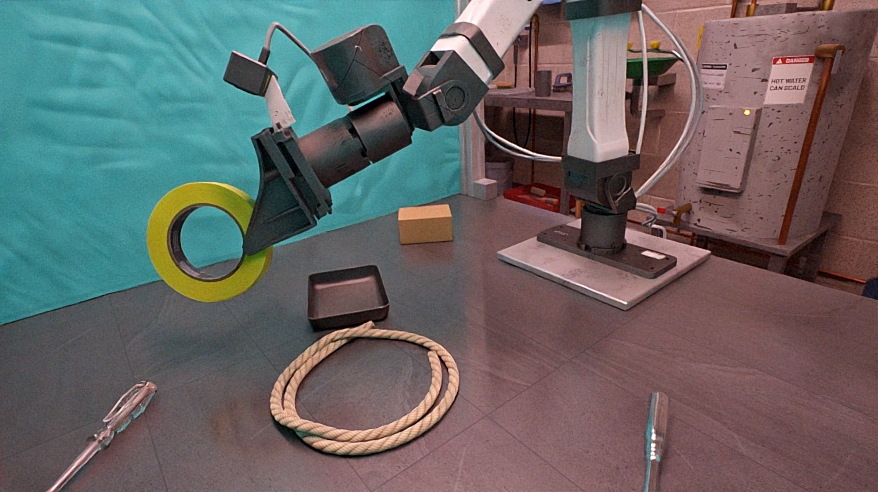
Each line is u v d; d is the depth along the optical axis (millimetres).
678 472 354
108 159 639
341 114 827
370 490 354
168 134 675
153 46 635
